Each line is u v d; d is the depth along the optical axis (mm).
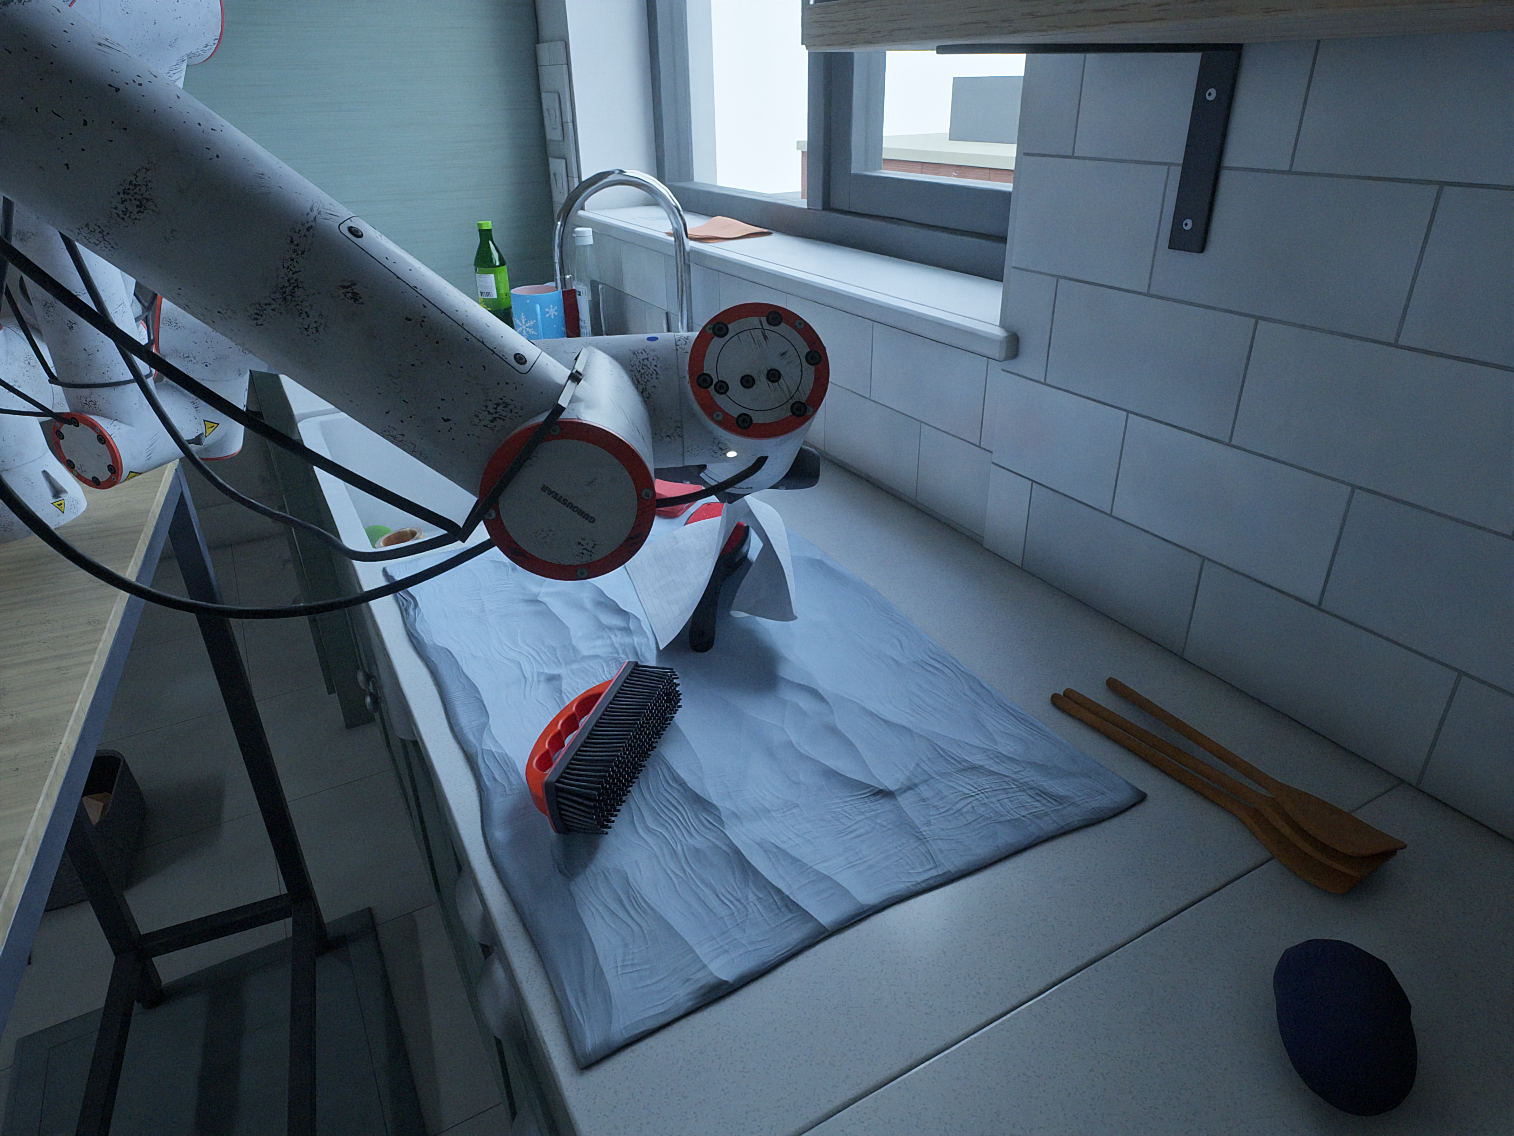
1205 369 746
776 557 916
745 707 779
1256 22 382
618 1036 511
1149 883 604
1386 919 575
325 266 382
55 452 2872
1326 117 624
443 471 432
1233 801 657
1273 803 641
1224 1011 520
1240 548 757
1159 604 842
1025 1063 495
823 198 1443
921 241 1263
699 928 575
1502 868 609
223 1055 1496
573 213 1309
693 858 628
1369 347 634
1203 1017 517
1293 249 663
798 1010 526
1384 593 664
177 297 384
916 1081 488
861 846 634
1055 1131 463
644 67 1838
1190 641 821
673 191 1881
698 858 628
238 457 3127
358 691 2241
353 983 1612
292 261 377
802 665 833
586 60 1782
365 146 1813
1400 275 607
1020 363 922
